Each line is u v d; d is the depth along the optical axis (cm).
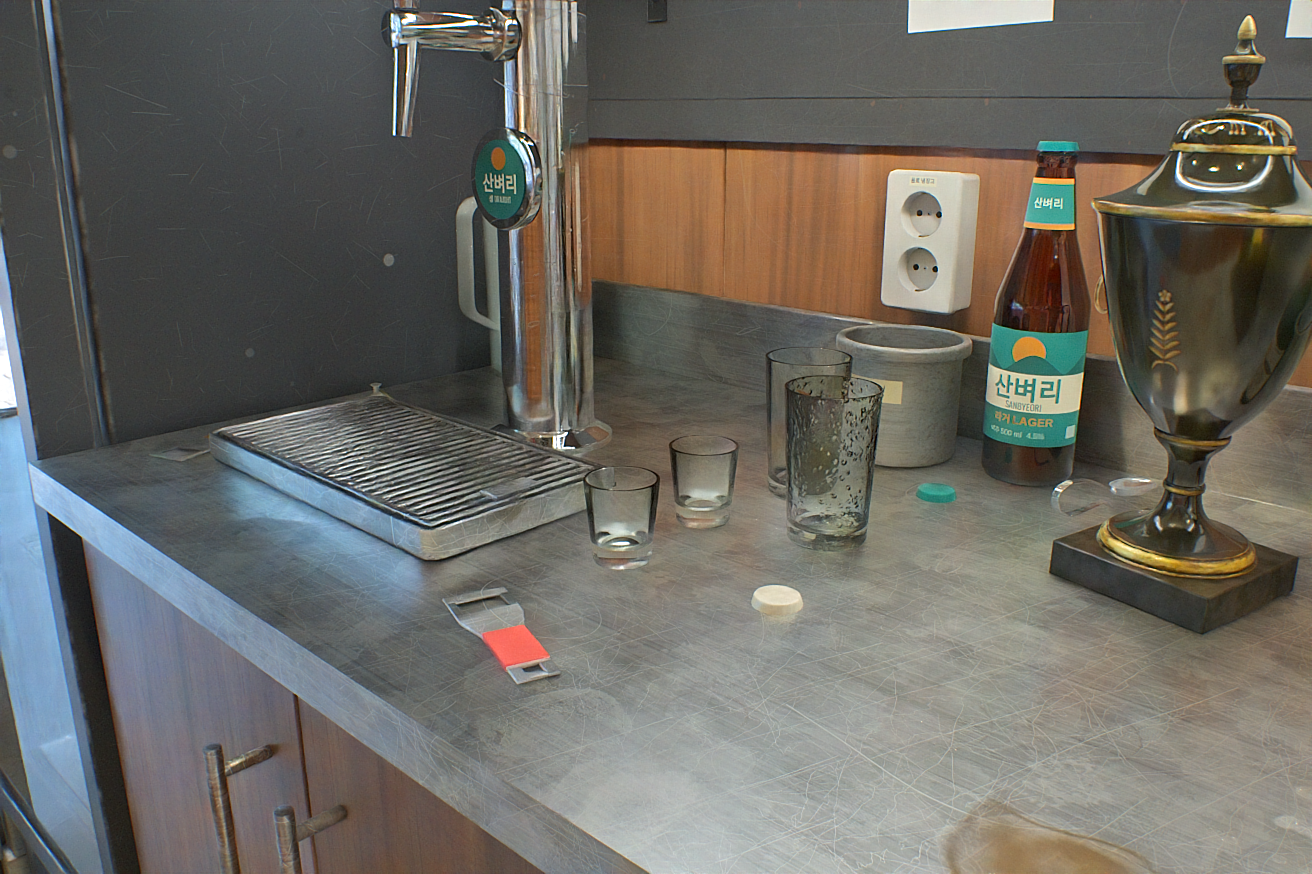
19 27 82.8
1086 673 54.5
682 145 112.3
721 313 111.3
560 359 88.9
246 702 72.5
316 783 67.2
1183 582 59.8
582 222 87.4
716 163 109.7
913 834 42.3
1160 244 55.5
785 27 100.5
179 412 98.6
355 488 74.5
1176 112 77.7
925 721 50.3
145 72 90.3
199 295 97.8
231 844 70.0
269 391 104.8
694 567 67.5
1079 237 85.5
